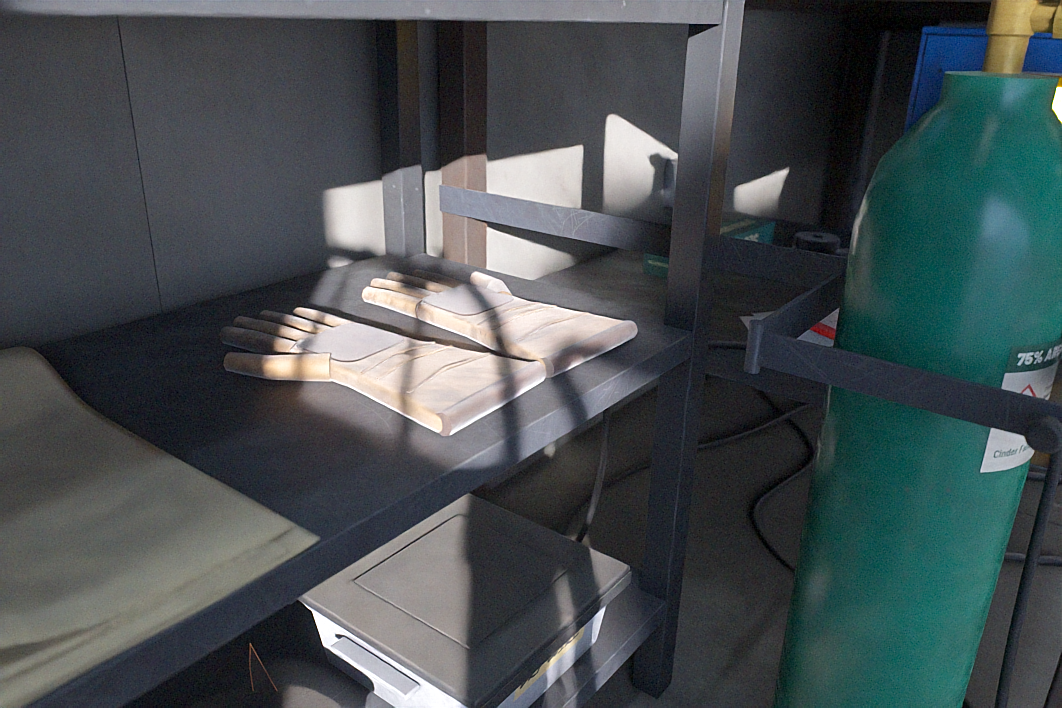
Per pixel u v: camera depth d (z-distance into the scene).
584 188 1.591
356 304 0.972
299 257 1.097
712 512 1.535
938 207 0.630
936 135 0.644
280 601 0.518
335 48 1.061
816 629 0.804
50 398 0.690
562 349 0.798
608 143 1.619
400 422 0.696
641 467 1.664
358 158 1.135
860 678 0.780
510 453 0.684
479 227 1.262
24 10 0.331
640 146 1.717
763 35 2.054
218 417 0.696
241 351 0.831
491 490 1.588
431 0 0.499
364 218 1.170
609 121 1.603
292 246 1.084
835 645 0.788
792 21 2.172
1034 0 0.615
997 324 0.634
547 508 1.534
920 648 0.750
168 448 0.646
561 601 0.887
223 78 0.950
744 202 2.211
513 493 1.580
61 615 0.445
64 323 0.875
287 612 1.013
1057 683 0.904
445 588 0.898
